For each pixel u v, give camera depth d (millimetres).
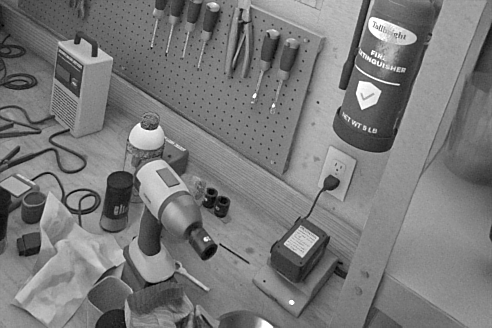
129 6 1430
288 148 1160
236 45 1198
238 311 909
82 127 1340
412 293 551
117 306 849
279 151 1176
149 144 1108
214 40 1257
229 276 1022
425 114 517
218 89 1267
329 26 1090
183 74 1334
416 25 855
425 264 597
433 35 503
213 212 1184
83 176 1207
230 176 1280
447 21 494
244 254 1087
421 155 524
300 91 1124
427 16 858
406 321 559
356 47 961
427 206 710
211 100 1285
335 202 1130
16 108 1411
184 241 1084
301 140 1166
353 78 932
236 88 1232
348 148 1096
